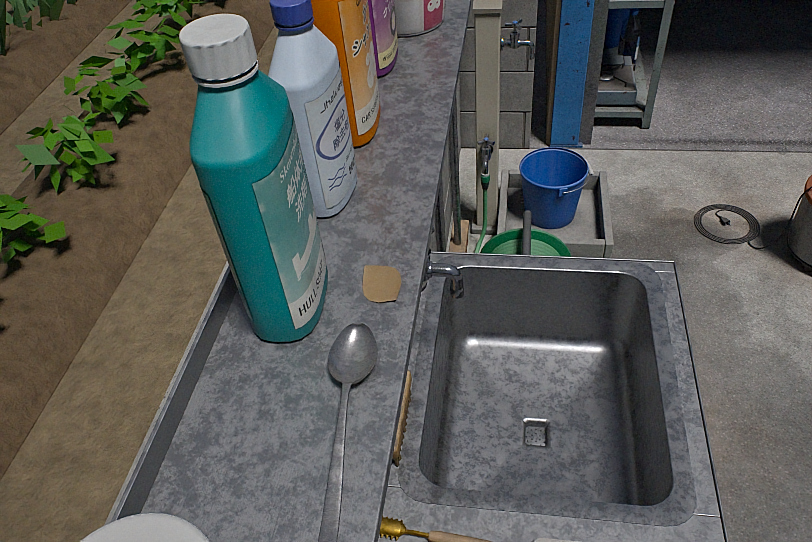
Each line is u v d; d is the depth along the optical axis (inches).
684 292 95.73
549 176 107.24
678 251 101.51
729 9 154.29
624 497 48.98
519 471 51.33
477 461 52.12
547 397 55.76
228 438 20.15
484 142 93.75
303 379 21.46
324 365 21.78
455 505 40.89
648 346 49.72
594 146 121.70
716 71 136.15
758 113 124.81
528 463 51.76
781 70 134.48
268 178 18.14
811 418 80.33
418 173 28.56
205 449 19.94
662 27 110.69
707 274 97.79
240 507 18.57
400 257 25.04
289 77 22.83
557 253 87.35
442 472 50.94
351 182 27.41
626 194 111.69
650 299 51.11
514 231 86.32
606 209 102.31
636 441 51.08
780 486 74.80
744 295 94.47
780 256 99.13
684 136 121.65
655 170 115.50
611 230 99.01
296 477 19.07
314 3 25.59
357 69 27.71
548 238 86.35
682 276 97.90
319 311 22.95
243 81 17.34
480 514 40.43
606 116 123.57
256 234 19.08
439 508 40.90
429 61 35.26
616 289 54.60
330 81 23.98
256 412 20.72
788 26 146.64
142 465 18.66
